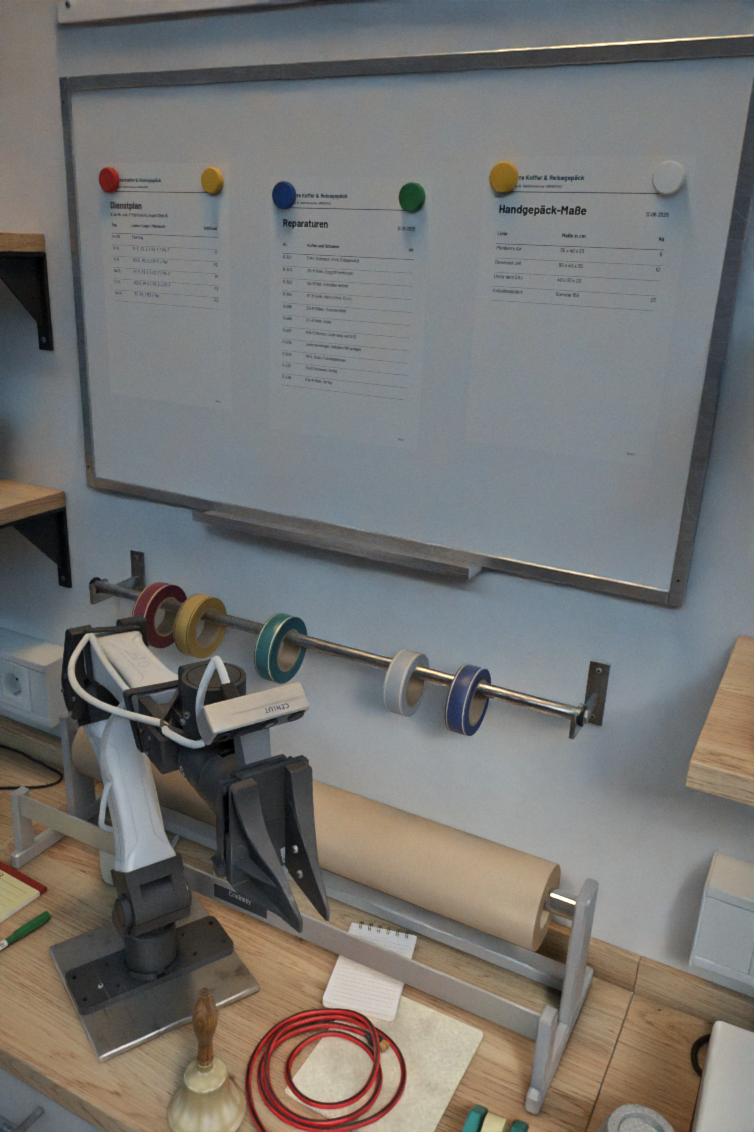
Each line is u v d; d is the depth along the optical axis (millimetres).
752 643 935
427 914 1224
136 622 1067
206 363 1178
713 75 819
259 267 1100
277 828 768
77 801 1392
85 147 1173
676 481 936
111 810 1087
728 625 966
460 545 1077
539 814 1147
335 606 1207
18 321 1335
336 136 1006
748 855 1029
